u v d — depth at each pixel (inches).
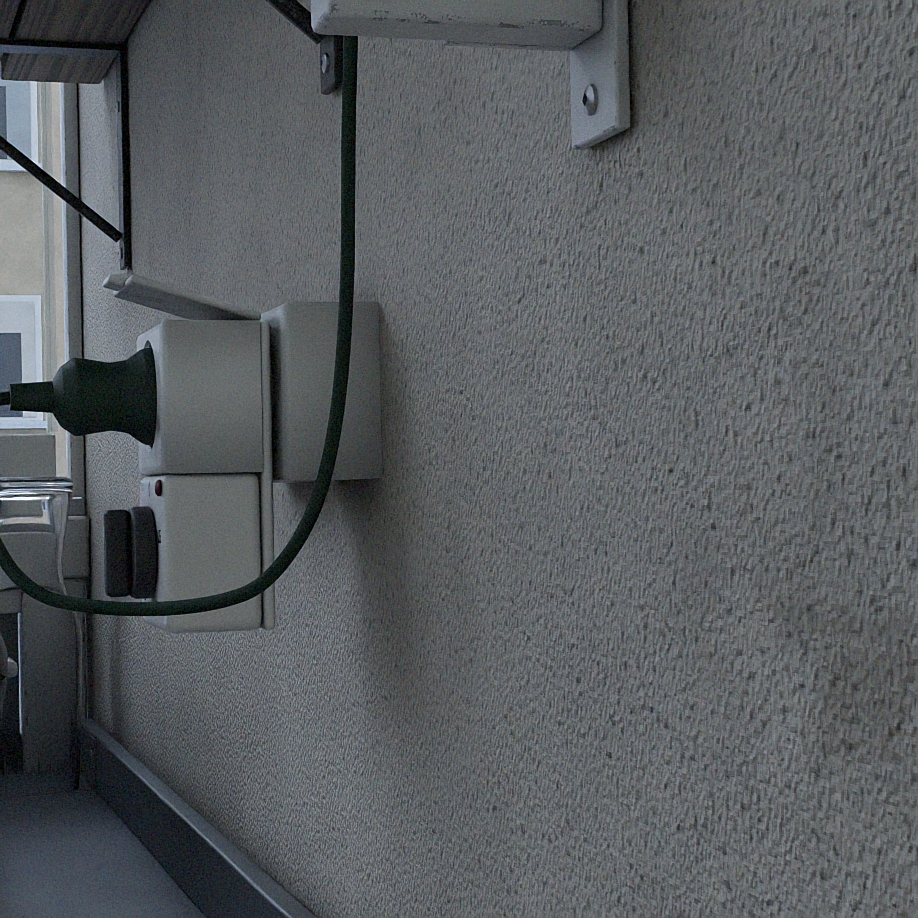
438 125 25.01
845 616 14.97
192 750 43.92
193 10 42.28
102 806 53.32
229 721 39.56
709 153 17.19
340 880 30.70
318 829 32.10
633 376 18.93
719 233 17.02
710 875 17.41
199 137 41.83
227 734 39.79
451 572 24.77
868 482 14.60
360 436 27.86
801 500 15.63
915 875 14.05
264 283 35.58
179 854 41.91
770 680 16.21
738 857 16.85
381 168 27.70
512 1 18.68
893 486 14.25
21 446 62.56
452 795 24.88
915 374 13.93
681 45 17.73
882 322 14.37
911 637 14.04
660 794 18.46
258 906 33.77
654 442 18.46
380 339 27.90
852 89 14.74
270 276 35.07
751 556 16.51
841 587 15.02
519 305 22.11
